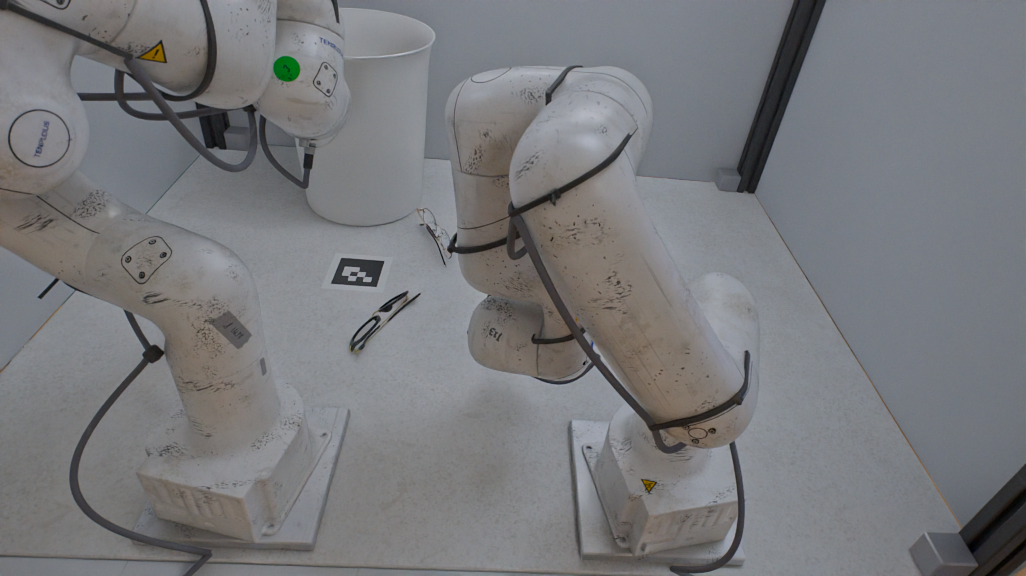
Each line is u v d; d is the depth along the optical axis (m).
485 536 0.629
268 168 1.177
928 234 0.781
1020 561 0.614
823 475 0.735
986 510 0.618
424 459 0.695
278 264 0.947
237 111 1.210
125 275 0.473
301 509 0.617
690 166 1.303
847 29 0.996
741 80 1.191
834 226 0.994
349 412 0.725
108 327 0.806
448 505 0.653
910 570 0.648
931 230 0.776
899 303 0.827
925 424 0.764
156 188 1.045
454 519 0.641
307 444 0.638
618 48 1.150
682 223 1.173
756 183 1.286
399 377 0.789
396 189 1.031
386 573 0.592
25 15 0.296
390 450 0.700
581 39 1.138
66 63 0.327
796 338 0.934
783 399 0.829
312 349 0.812
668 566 0.624
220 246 0.495
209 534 0.587
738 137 1.265
